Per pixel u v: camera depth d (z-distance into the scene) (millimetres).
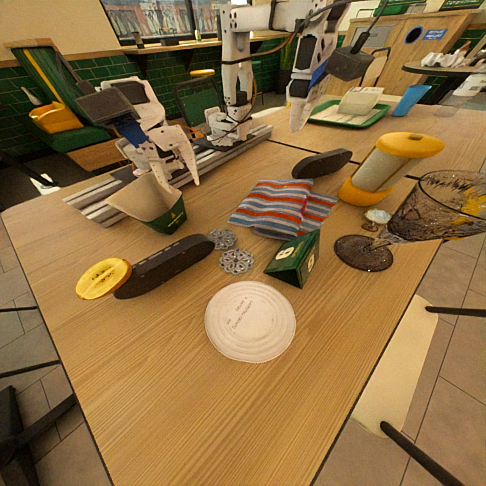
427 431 587
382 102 775
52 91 1540
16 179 1822
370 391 360
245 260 278
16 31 1494
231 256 278
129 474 147
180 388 181
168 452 153
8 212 386
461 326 779
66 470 568
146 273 205
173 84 2516
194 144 491
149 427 164
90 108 155
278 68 3355
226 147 455
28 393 698
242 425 162
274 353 123
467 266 963
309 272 247
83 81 154
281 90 3534
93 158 1625
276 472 144
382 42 2226
